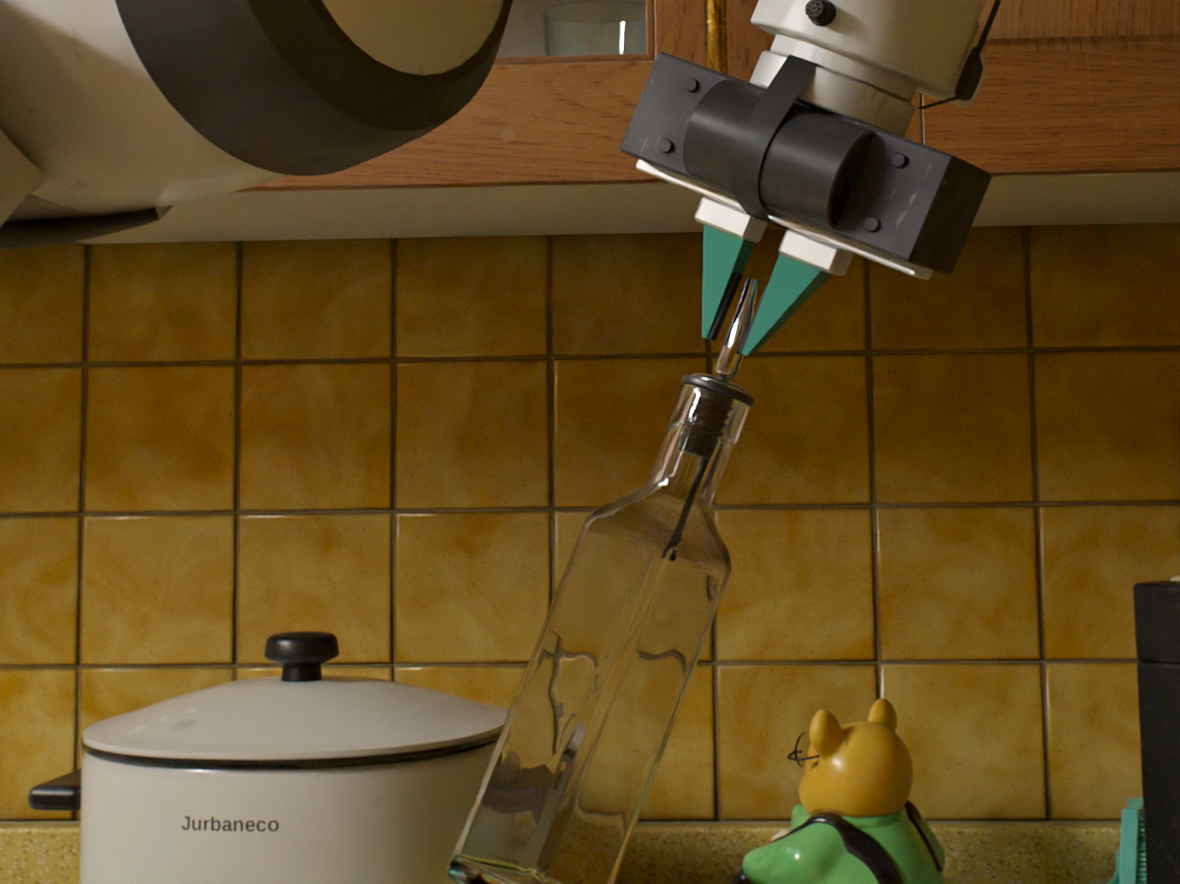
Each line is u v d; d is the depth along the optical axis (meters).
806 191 0.864
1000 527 1.478
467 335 1.524
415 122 0.470
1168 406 1.482
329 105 0.451
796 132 0.870
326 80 0.447
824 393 1.500
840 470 1.492
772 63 0.897
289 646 1.247
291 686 1.240
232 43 0.440
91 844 1.186
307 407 1.526
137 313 1.544
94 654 1.512
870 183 0.871
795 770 1.467
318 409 1.525
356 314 1.531
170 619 1.511
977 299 1.501
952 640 1.471
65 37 0.457
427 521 1.508
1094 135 1.180
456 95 0.478
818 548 1.486
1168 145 1.176
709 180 0.897
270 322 1.535
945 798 1.457
